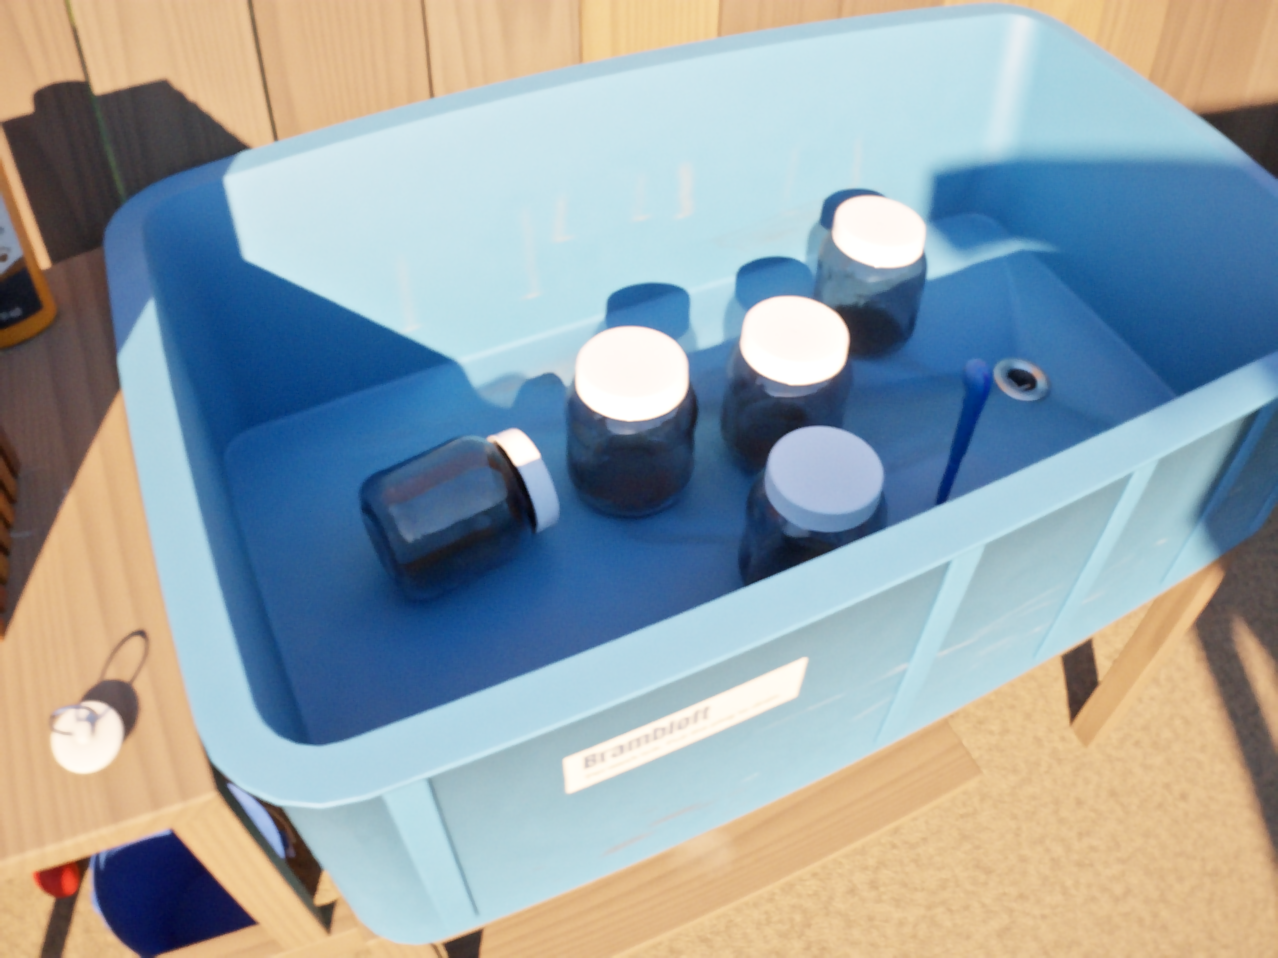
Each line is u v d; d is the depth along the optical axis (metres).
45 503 0.615
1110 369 1.067
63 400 0.675
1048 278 1.165
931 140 1.124
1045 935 1.168
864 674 0.677
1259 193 0.837
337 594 0.888
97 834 0.477
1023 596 0.716
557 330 1.094
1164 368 1.043
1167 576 0.860
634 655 0.527
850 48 0.985
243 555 0.842
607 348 0.874
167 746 0.511
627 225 1.036
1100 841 1.246
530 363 1.066
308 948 0.721
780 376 0.876
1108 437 0.621
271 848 0.631
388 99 0.884
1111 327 1.103
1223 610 1.474
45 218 0.805
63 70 0.723
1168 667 1.414
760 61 0.955
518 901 0.712
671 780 0.662
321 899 1.218
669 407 0.857
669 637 0.534
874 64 1.012
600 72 0.904
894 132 1.093
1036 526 0.639
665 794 0.676
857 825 1.099
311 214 0.873
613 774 0.616
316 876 1.238
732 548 0.919
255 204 0.840
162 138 0.810
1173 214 0.954
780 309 0.906
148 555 0.590
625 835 0.701
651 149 0.980
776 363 0.868
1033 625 0.772
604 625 0.869
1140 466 0.608
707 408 1.026
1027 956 1.152
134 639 0.553
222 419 0.973
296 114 0.854
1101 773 1.311
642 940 1.021
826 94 1.017
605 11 0.910
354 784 0.480
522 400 1.033
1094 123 1.011
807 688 0.650
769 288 1.142
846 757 0.785
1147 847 1.234
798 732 0.699
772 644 0.583
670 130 0.973
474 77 0.905
